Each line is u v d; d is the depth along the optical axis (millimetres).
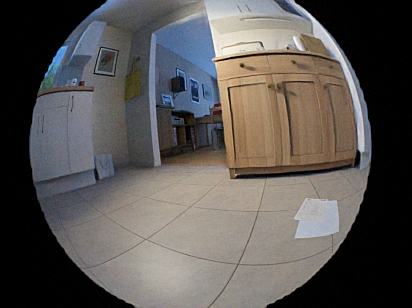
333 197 456
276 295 109
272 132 956
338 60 506
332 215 331
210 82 5323
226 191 910
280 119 920
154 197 897
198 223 575
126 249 371
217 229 516
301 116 853
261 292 157
